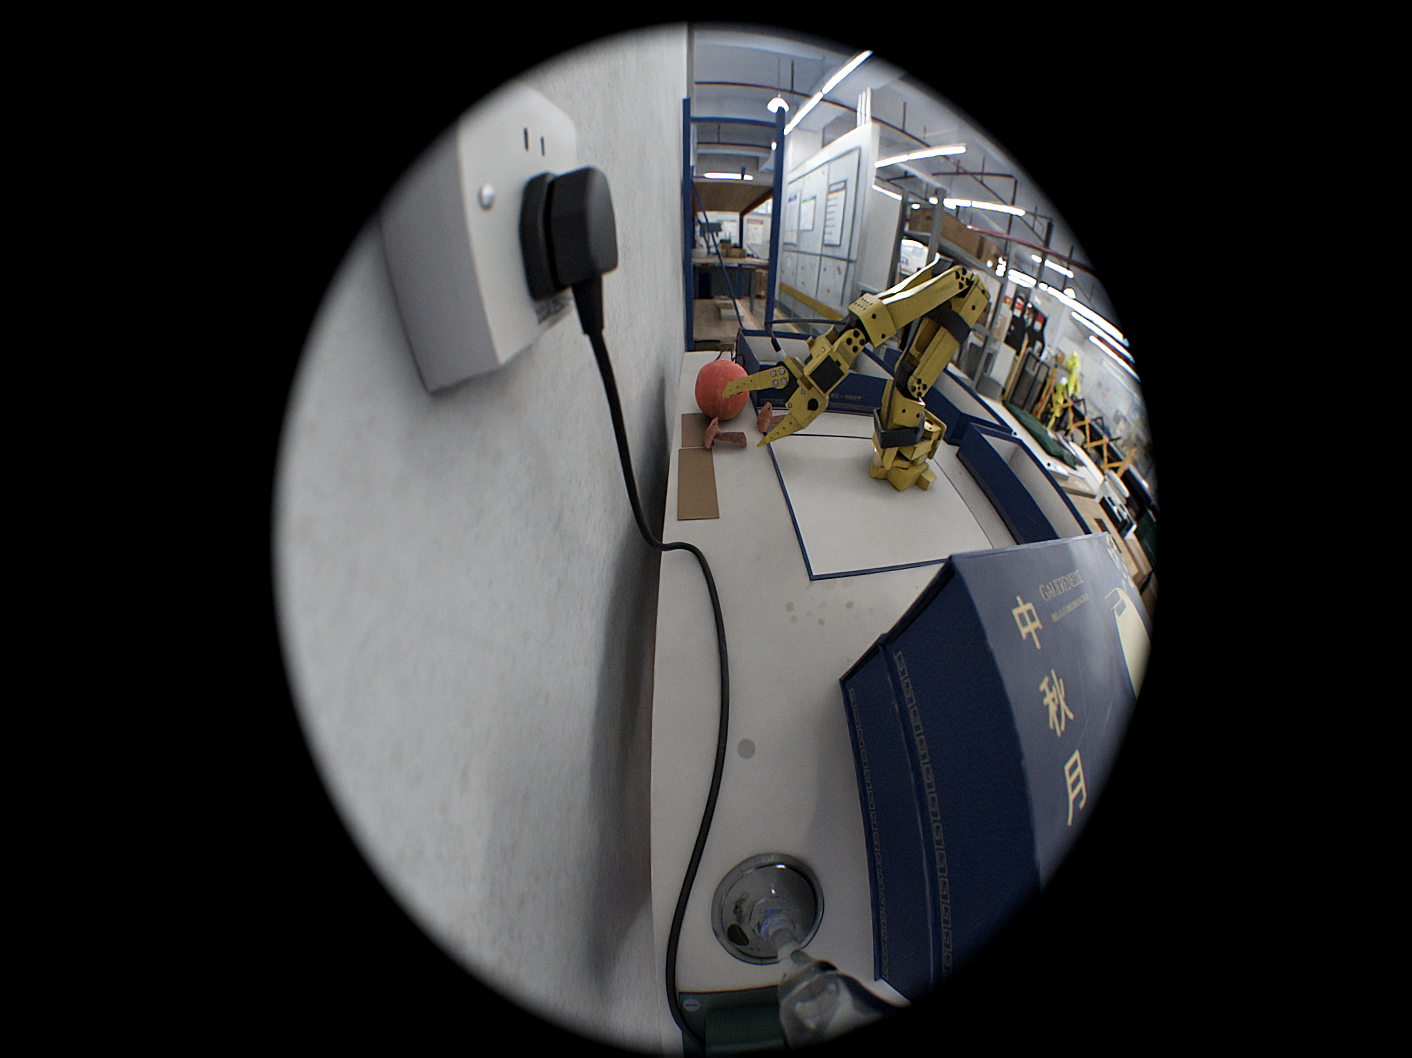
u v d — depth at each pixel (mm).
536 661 128
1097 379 2344
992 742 61
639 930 177
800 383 280
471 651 81
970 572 86
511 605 112
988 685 68
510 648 107
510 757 92
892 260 1466
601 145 131
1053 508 307
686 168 825
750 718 189
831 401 446
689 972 81
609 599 258
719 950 92
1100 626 61
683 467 352
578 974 66
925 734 99
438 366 54
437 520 68
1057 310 3163
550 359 140
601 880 141
